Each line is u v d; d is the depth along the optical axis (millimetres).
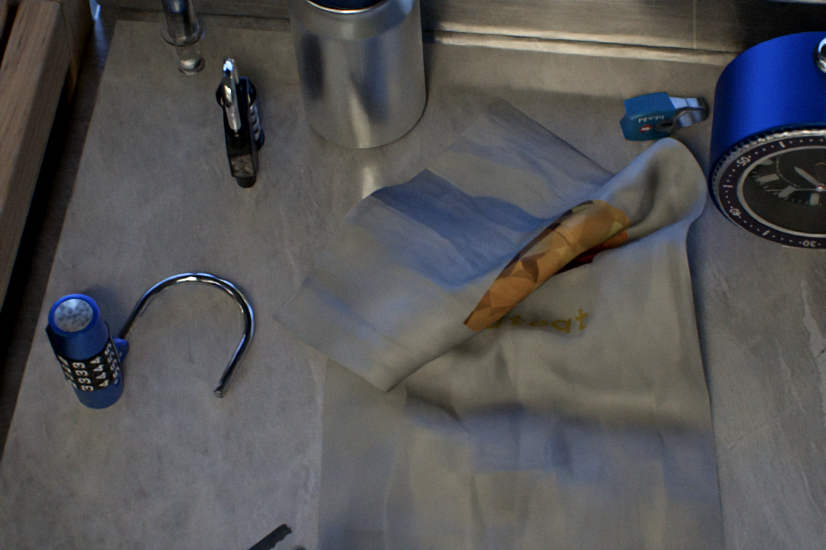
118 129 1131
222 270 1080
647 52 1144
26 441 1032
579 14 1128
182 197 1105
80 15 1145
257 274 1078
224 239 1090
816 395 1025
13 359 1059
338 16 1021
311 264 1079
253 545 996
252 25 1167
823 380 1029
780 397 1025
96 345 989
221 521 1004
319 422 1030
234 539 999
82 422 1036
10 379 1053
